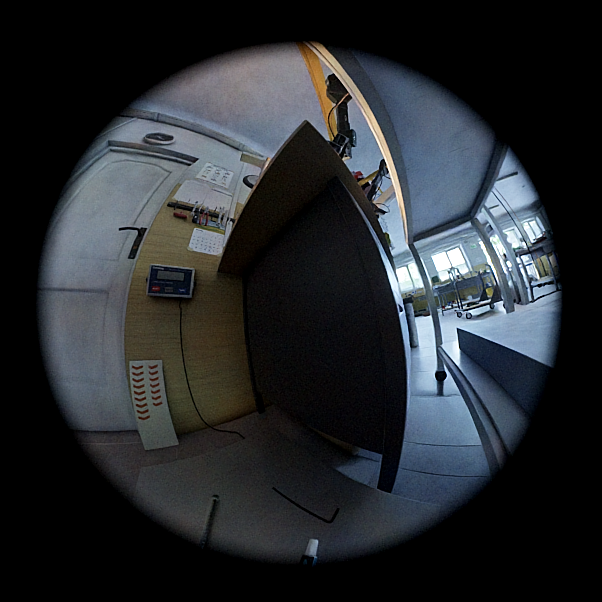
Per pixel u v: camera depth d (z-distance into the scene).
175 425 0.275
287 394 0.345
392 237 3.752
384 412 0.148
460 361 0.222
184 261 0.490
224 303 0.607
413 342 1.057
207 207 0.586
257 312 0.507
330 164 0.193
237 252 0.482
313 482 0.109
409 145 0.124
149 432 0.168
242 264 0.581
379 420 0.150
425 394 0.367
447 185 0.186
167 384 0.324
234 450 0.185
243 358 0.603
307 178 0.230
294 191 0.264
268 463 0.158
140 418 0.172
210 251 0.598
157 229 0.388
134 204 0.307
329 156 0.174
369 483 0.119
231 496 0.067
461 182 0.145
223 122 0.603
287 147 0.151
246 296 0.619
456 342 0.356
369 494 0.062
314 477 0.120
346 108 0.143
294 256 0.342
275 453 0.188
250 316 0.566
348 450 0.227
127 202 0.268
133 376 0.226
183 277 0.425
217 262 0.620
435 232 0.429
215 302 0.574
